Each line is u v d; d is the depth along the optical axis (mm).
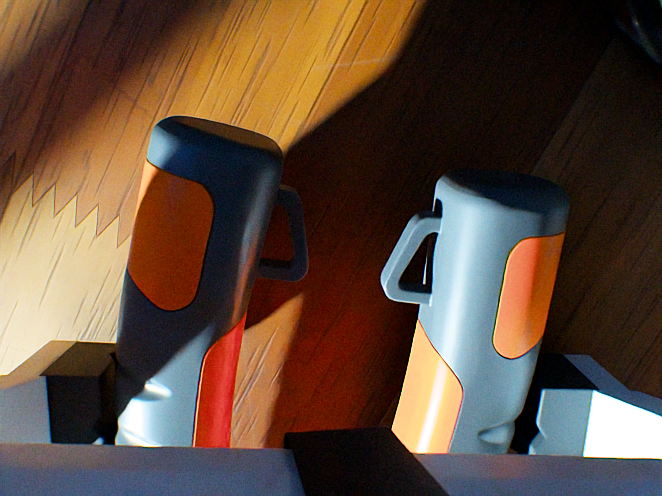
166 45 96
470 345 81
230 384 86
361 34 97
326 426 115
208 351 80
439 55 99
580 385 90
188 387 82
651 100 102
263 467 51
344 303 109
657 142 104
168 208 74
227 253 76
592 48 99
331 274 107
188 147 71
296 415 114
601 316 112
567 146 103
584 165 104
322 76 99
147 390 83
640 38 78
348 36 97
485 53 99
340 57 98
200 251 75
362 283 108
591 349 113
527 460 54
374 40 98
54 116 98
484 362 82
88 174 101
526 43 99
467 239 77
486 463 53
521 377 85
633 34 81
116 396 87
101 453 53
